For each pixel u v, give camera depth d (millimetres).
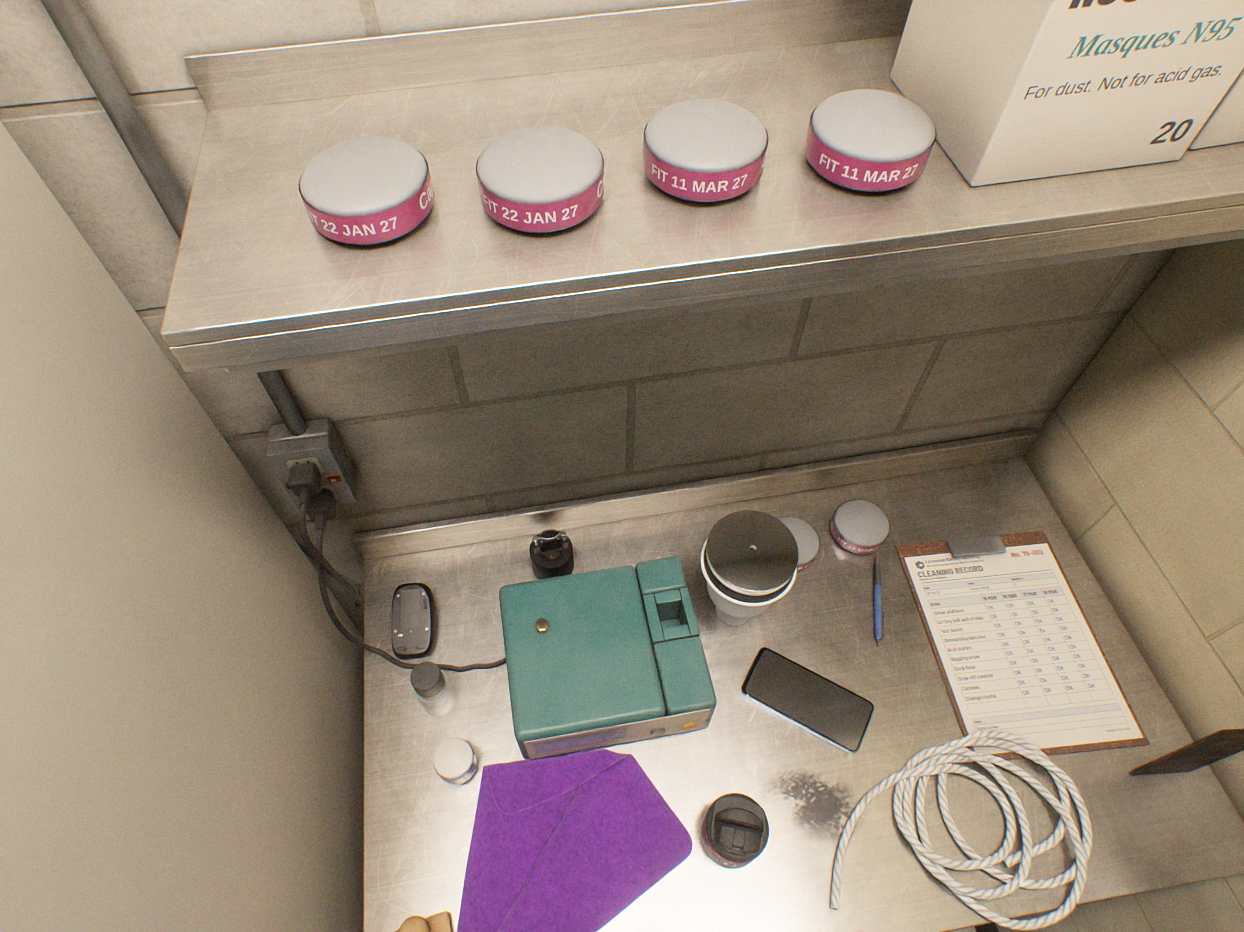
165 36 535
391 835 918
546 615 958
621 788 941
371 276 466
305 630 975
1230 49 451
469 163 530
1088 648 1026
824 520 1153
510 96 578
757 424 1042
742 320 869
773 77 585
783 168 519
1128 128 484
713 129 489
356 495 1021
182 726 631
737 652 1039
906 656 1030
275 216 501
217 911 643
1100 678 1002
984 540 1114
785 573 907
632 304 486
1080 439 1092
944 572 1095
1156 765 899
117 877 516
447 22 558
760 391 983
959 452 1164
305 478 854
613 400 948
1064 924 1303
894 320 913
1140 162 509
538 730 879
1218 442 874
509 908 870
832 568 1107
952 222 483
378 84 580
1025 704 985
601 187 481
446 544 1131
